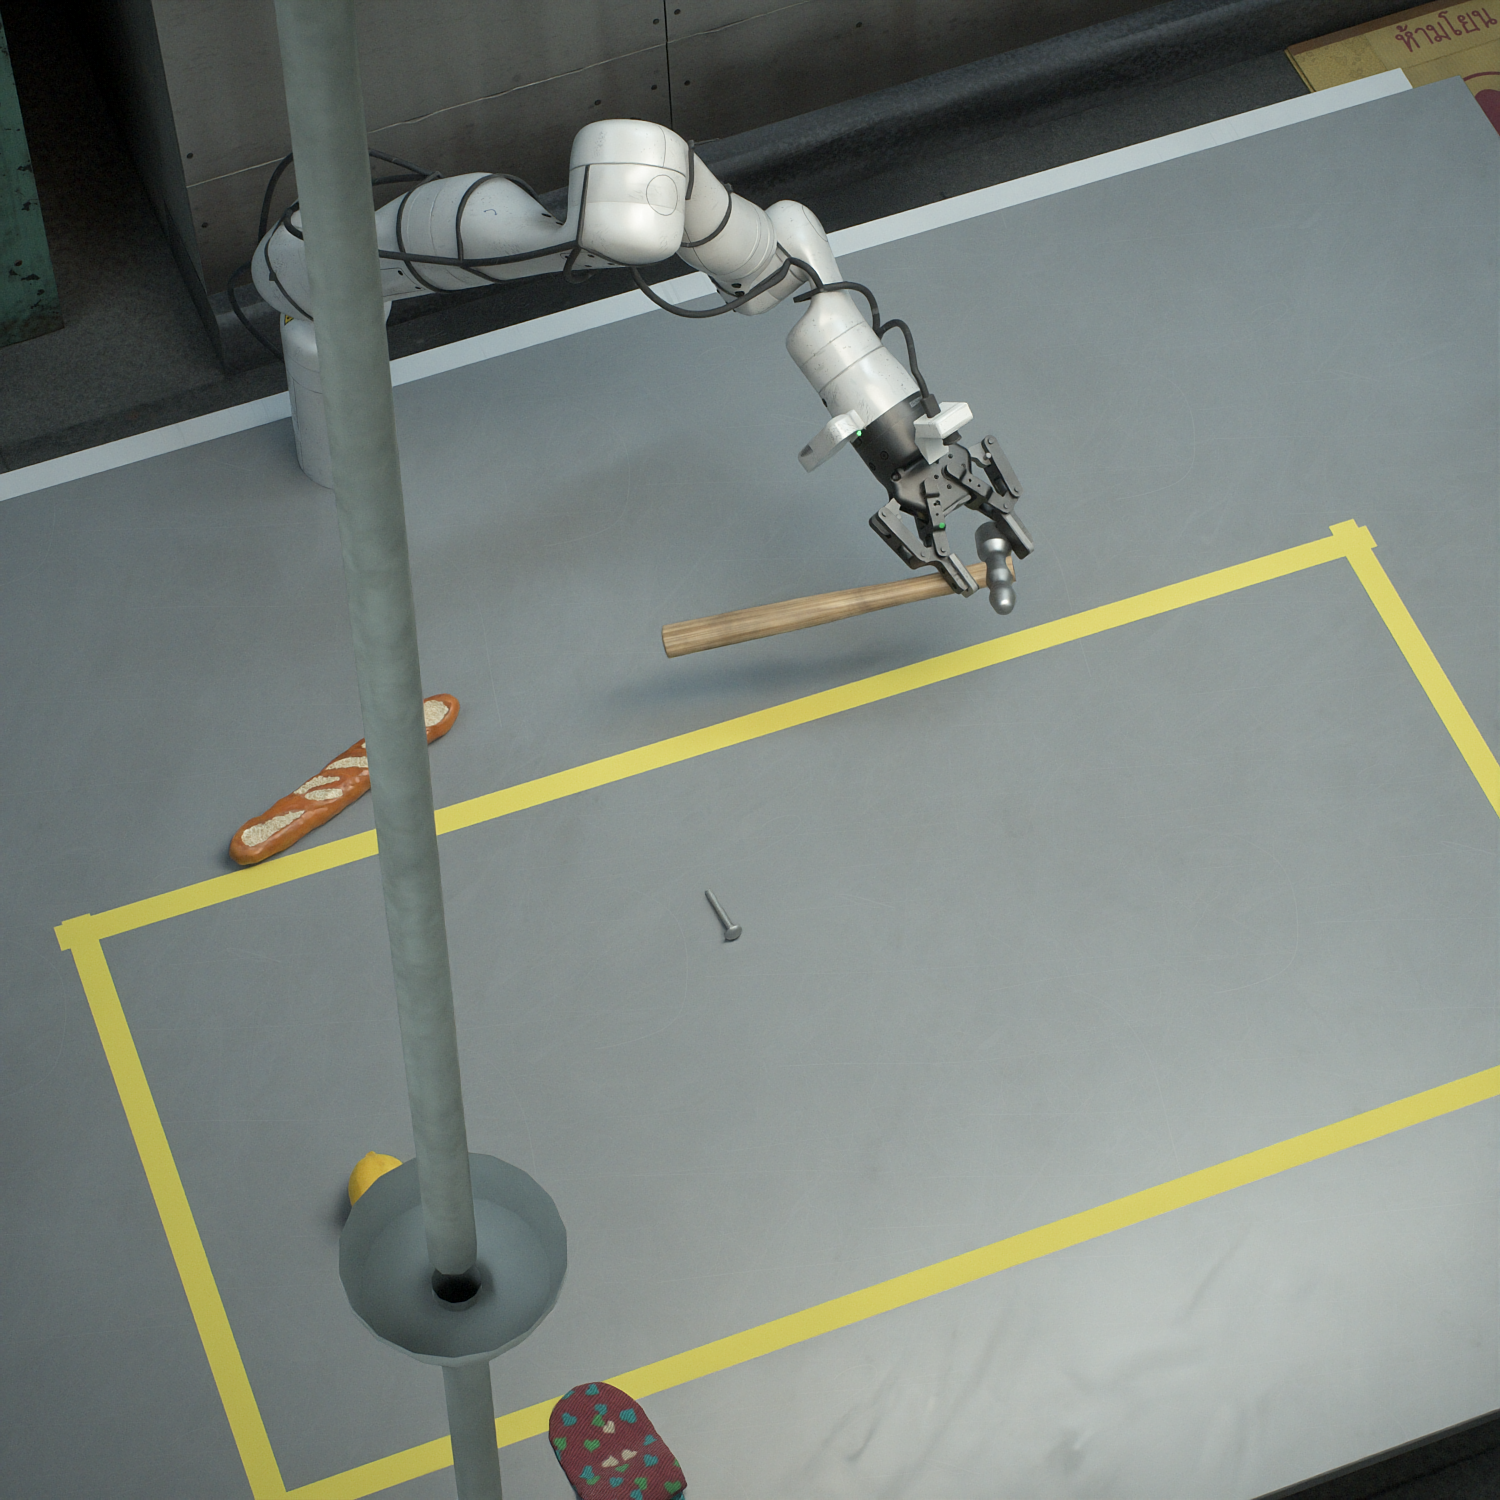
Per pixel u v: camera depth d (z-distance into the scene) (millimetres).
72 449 4699
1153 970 3476
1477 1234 3343
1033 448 3777
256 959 3472
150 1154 3370
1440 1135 3392
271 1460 3224
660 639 3656
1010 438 3783
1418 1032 3445
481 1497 1418
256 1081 3408
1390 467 3770
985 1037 3438
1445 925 3503
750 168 4831
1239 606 3683
